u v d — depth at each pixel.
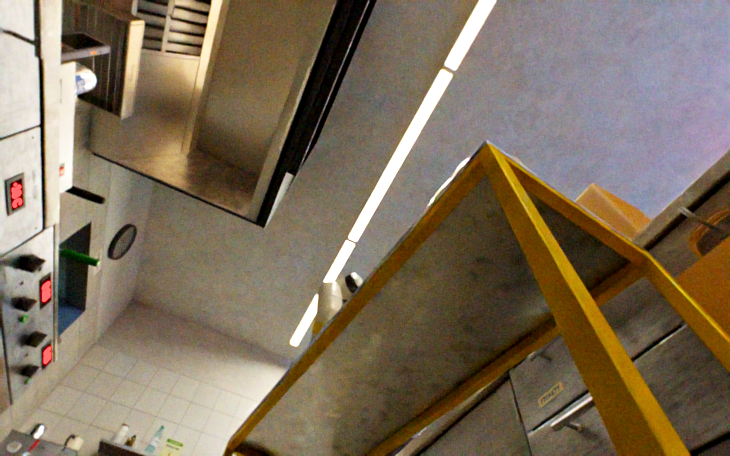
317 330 1.410
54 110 0.722
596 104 2.358
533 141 2.520
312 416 1.003
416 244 0.650
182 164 2.262
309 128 1.907
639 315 0.686
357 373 0.889
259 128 2.349
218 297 3.610
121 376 3.170
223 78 2.207
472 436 0.989
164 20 1.757
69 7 1.182
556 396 0.781
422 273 0.712
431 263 0.698
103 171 2.251
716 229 0.610
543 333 0.735
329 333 0.792
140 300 3.744
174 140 2.235
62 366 2.868
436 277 0.714
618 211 0.837
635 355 0.663
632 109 2.352
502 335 0.776
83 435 2.759
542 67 2.278
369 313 0.782
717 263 0.574
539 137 2.502
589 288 0.691
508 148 2.562
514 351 0.777
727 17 2.056
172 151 2.275
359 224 2.949
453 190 0.591
